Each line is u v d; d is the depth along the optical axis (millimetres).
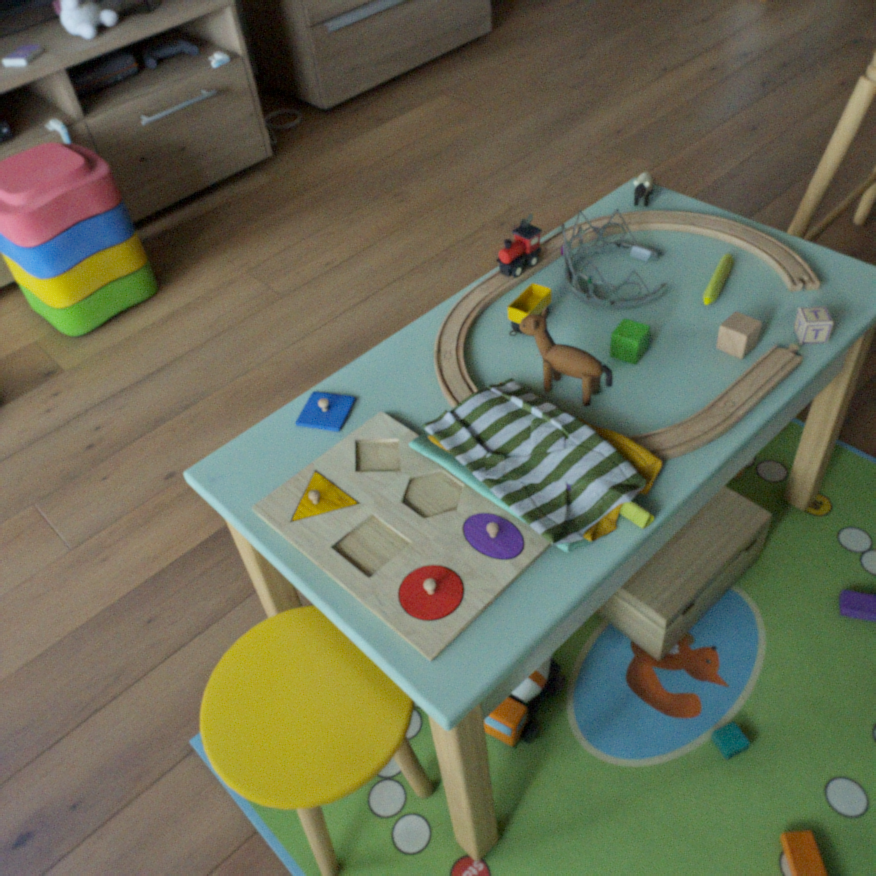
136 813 1261
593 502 950
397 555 932
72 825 1258
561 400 1091
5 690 1429
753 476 1592
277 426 1107
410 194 2447
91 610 1527
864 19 2999
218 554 1590
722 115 2603
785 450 1629
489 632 864
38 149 2033
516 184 2431
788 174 2332
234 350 2016
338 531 963
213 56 2409
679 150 2478
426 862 1169
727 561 1329
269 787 975
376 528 967
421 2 2887
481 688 823
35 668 1453
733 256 1273
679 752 1243
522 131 2652
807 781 1197
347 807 1232
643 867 1139
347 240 2307
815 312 1110
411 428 1081
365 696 1043
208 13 2417
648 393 1085
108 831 1246
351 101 2924
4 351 2100
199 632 1473
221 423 1842
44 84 2241
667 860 1142
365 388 1143
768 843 1145
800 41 2922
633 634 1360
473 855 1147
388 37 2862
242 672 1082
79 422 1888
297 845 1201
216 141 2480
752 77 2764
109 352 2057
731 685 1307
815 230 1843
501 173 2482
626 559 925
